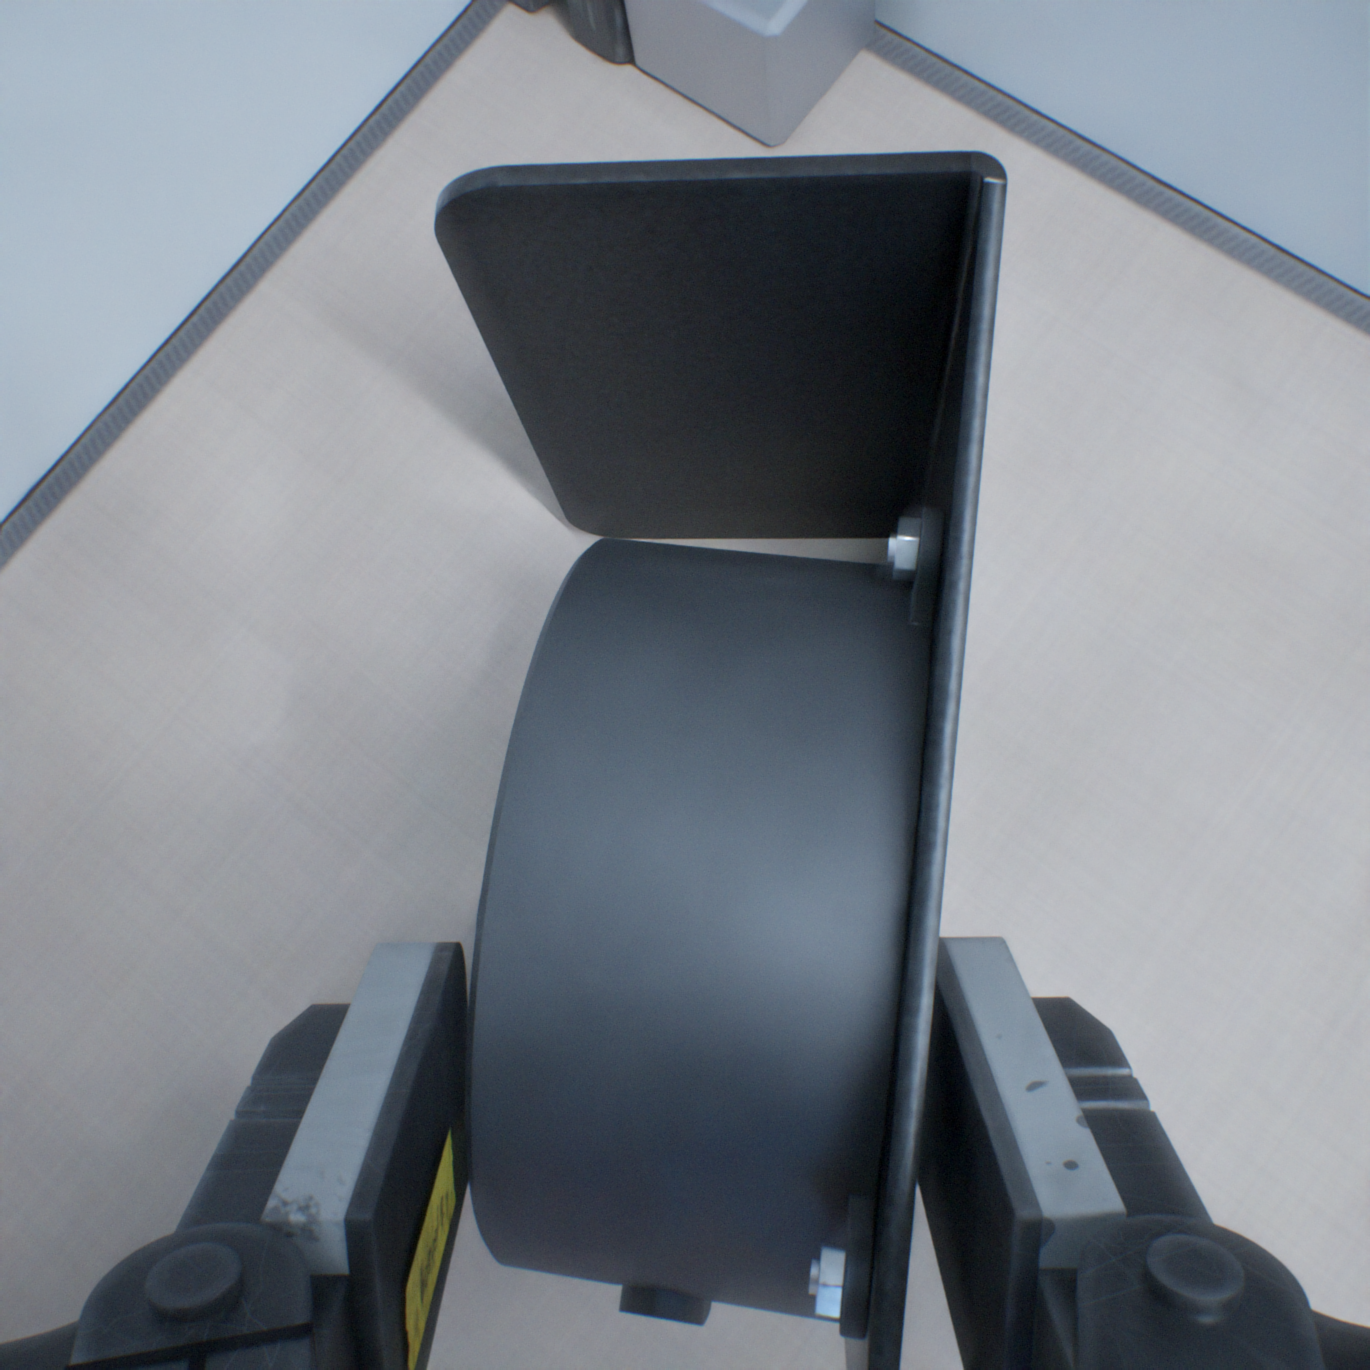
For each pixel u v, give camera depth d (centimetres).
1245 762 18.8
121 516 21.5
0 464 20.9
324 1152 9.0
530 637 20.3
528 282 13.9
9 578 21.4
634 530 20.2
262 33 20.1
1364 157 18.4
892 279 13.6
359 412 21.6
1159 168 21.1
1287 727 18.9
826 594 12.8
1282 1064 17.7
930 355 15.0
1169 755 18.9
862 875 11.0
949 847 18.9
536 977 11.2
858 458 17.6
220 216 21.6
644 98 22.7
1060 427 20.4
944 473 13.7
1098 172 21.5
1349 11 16.7
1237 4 17.7
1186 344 20.5
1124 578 19.7
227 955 19.5
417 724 20.1
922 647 12.1
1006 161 21.7
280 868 19.7
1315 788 18.6
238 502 21.4
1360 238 19.6
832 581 13.1
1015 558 19.9
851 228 12.9
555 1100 11.3
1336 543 19.5
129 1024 19.3
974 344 11.5
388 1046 10.2
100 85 18.4
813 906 11.0
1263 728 18.9
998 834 18.9
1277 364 20.3
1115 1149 9.6
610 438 17.3
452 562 20.8
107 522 21.5
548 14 23.3
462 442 21.3
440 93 23.1
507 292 14.1
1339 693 18.9
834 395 16.0
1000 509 20.1
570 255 13.5
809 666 12.0
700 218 12.8
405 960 11.4
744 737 11.5
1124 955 18.3
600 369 15.6
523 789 11.5
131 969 19.5
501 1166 11.7
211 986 19.4
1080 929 18.4
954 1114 10.3
